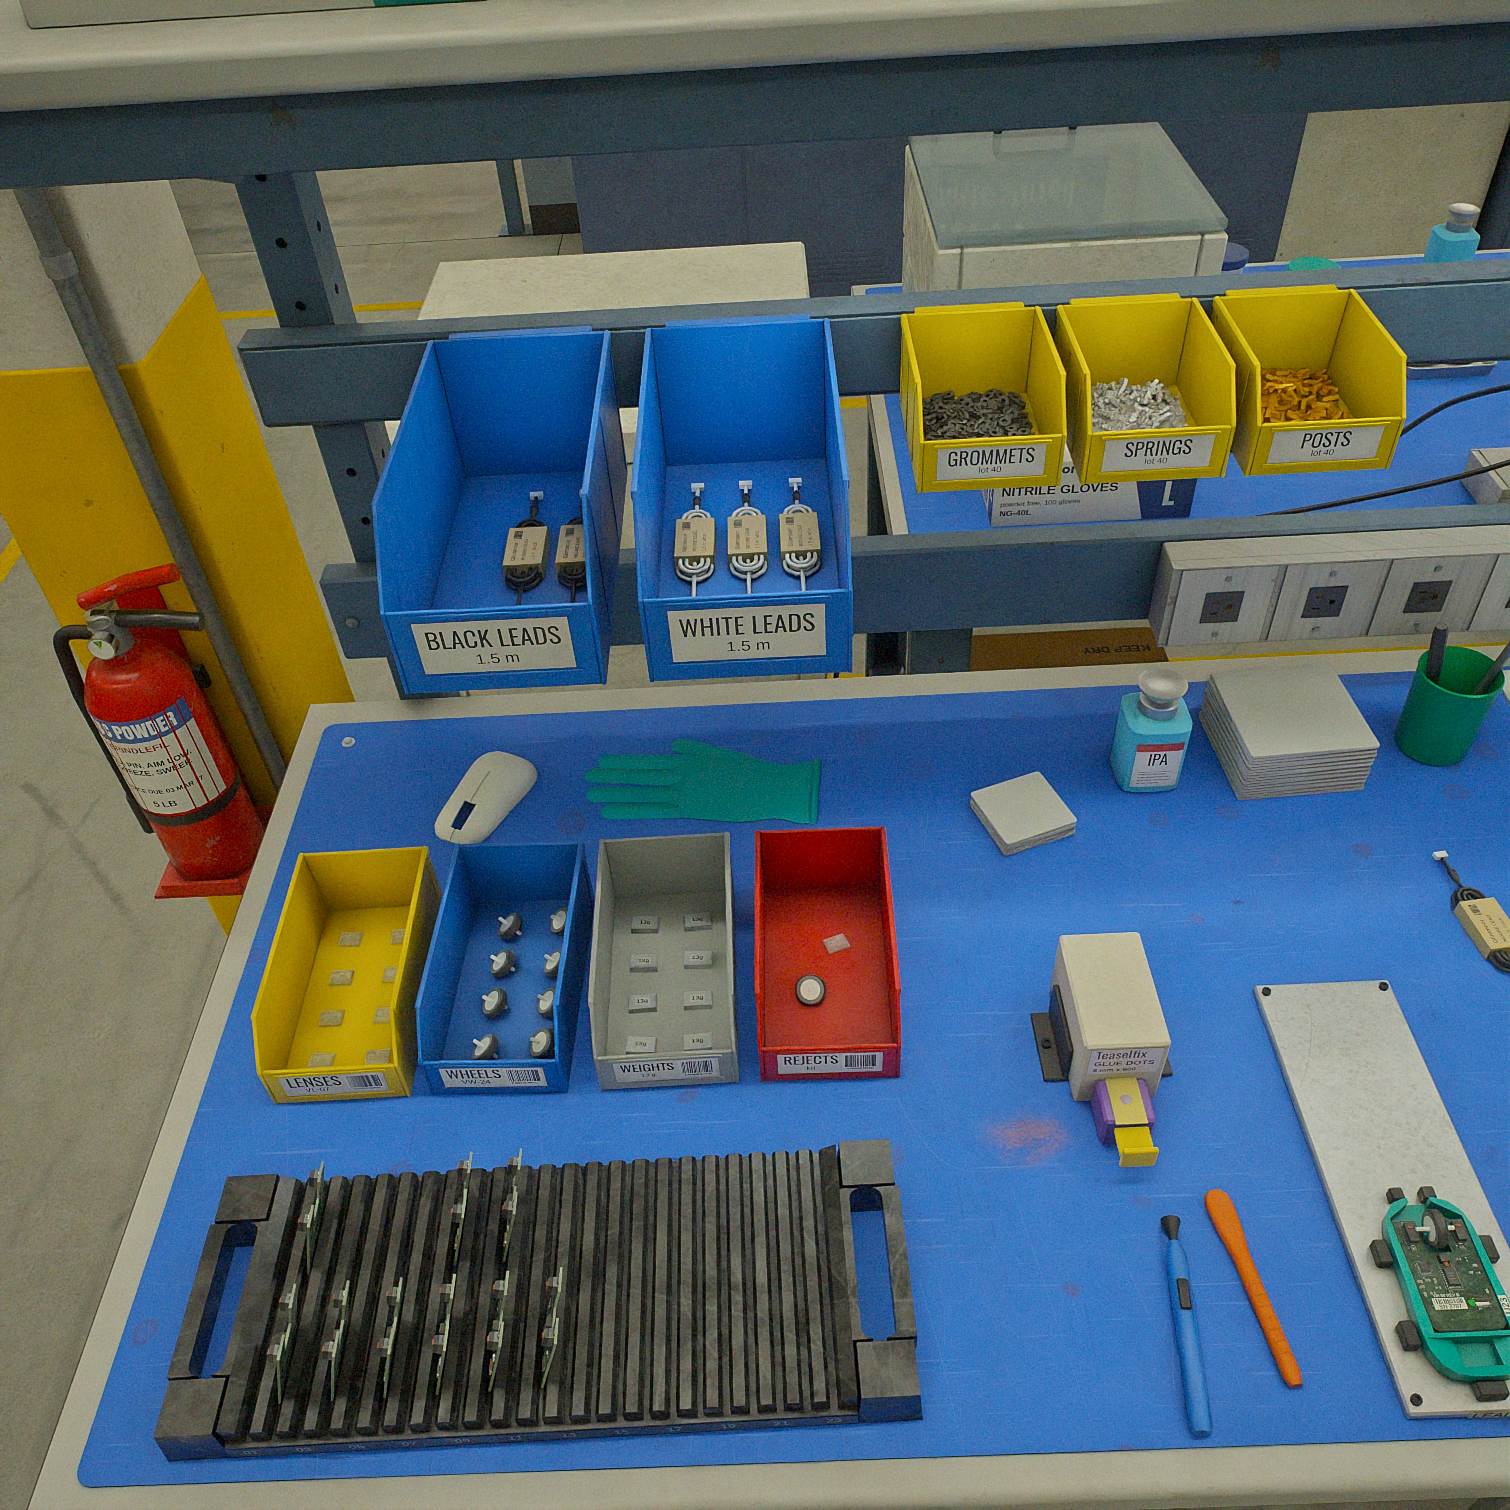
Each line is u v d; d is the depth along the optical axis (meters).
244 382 3.745
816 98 0.657
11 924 2.292
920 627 1.234
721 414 1.052
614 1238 0.865
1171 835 1.137
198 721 1.379
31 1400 1.695
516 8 0.642
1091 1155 0.922
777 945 1.066
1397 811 1.144
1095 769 1.200
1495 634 2.658
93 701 1.322
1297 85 0.657
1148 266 1.526
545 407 1.045
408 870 1.086
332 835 1.188
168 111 0.656
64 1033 2.116
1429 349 1.030
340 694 1.681
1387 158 3.472
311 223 1.007
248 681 1.432
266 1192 0.896
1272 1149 0.918
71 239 1.111
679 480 1.068
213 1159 0.954
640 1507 0.775
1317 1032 0.976
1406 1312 0.824
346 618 1.216
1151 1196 0.897
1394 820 1.136
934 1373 0.819
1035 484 0.950
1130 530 1.179
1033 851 1.131
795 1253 0.864
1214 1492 0.768
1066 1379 0.813
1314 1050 0.965
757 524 0.993
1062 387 0.919
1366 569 1.142
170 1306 0.876
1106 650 2.071
